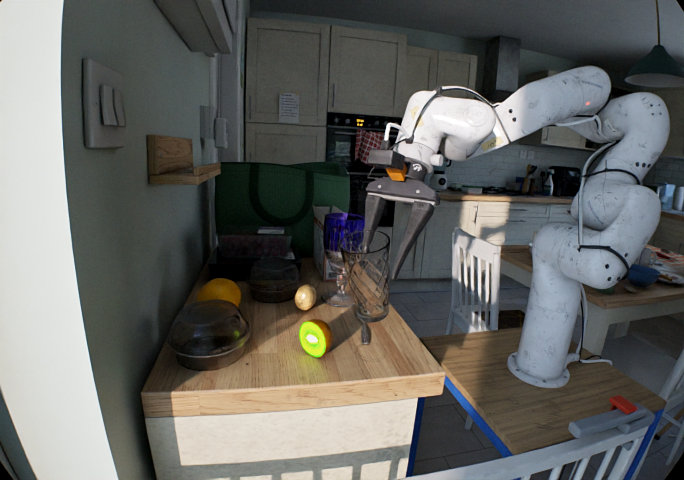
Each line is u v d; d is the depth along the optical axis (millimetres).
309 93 2579
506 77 3191
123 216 419
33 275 296
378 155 524
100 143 333
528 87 598
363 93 2655
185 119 740
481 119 553
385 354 542
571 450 466
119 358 397
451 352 764
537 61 3474
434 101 581
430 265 3104
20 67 256
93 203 340
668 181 3210
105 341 362
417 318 2665
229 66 1871
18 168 274
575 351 771
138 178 470
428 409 1680
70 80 282
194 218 854
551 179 3533
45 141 275
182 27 598
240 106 2176
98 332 346
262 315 650
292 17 2944
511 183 3213
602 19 2400
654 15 2075
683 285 1343
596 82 572
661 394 1028
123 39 390
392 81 2677
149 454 475
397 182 590
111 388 369
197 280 804
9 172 273
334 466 502
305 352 536
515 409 581
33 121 269
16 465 332
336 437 489
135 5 415
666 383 1016
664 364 1254
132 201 449
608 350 1386
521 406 588
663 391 1022
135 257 461
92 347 331
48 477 343
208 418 443
